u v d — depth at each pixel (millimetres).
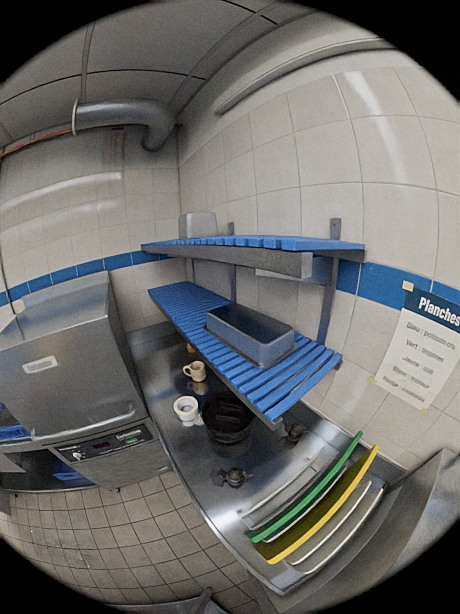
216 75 419
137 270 1189
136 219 1065
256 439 631
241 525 301
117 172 865
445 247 162
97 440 622
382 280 331
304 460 498
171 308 874
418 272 241
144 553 363
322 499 290
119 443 699
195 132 767
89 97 340
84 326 491
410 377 282
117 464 730
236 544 233
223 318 595
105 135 687
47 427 450
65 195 730
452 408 145
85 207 843
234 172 650
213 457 566
